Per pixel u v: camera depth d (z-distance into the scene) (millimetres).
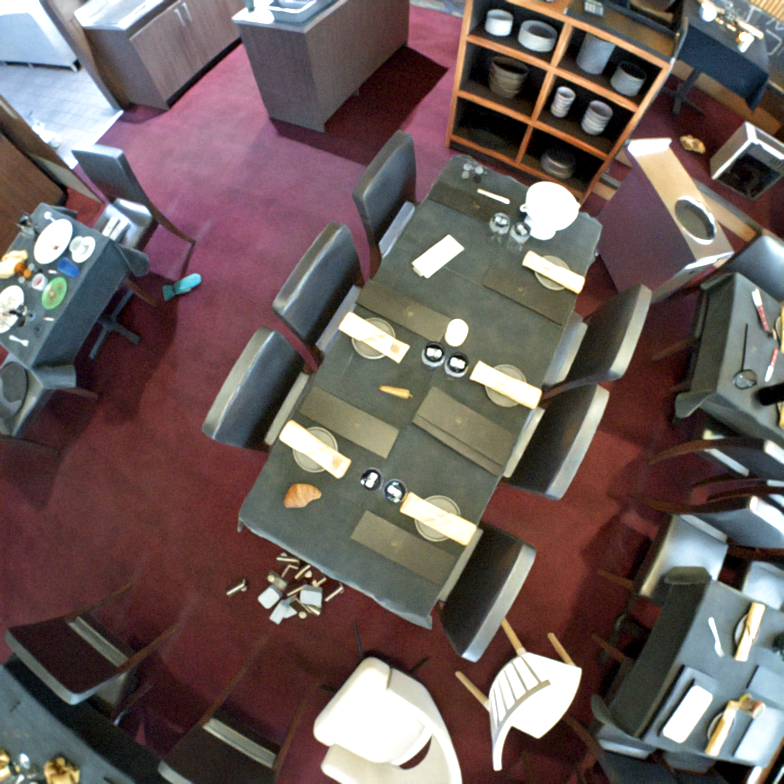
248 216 2489
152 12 2011
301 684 1877
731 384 1496
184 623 1932
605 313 1569
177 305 2345
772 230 2179
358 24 2170
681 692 1183
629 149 1715
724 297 1673
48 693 1223
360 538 1346
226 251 2429
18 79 3069
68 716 1186
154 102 2708
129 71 2373
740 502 1260
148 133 2702
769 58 2088
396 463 1417
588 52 1568
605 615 1969
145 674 1846
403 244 1605
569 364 1798
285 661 1905
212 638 1920
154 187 2563
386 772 1359
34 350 1496
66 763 1077
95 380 2234
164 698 1817
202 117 2725
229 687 1674
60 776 1005
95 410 2191
